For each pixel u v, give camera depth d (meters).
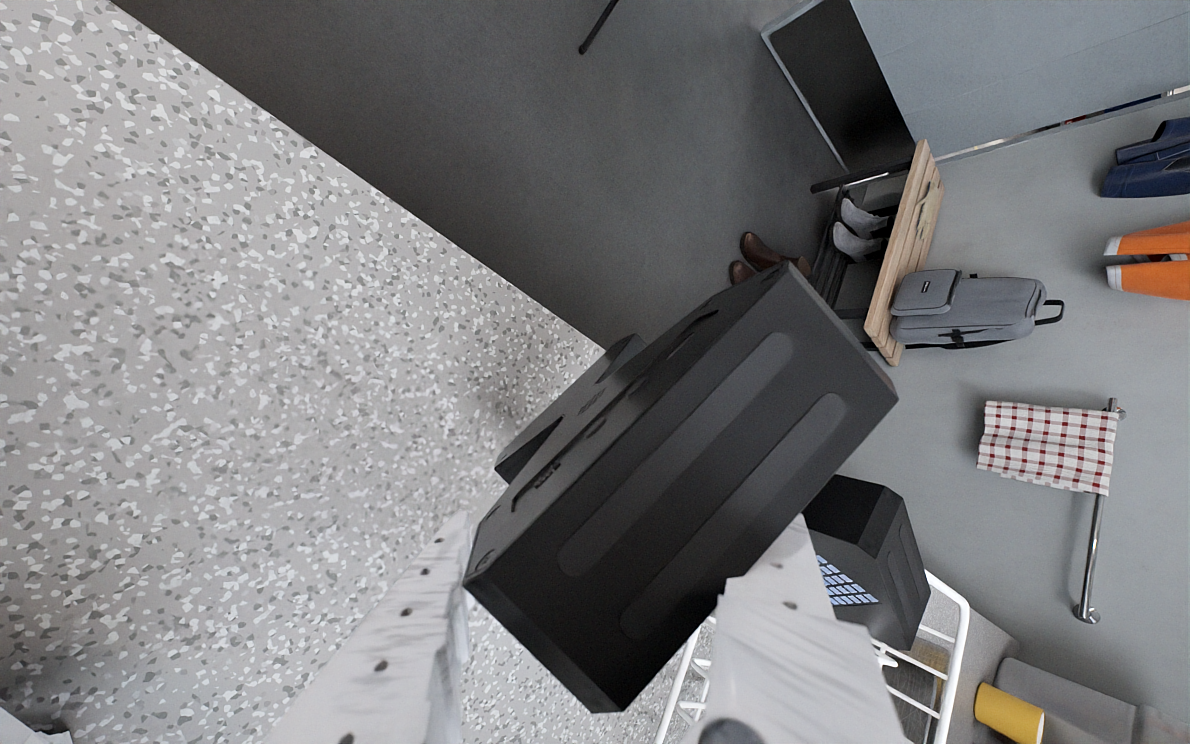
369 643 0.064
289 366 0.181
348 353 0.193
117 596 0.155
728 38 1.689
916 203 1.736
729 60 1.700
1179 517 1.079
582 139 1.321
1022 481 1.313
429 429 0.216
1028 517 1.268
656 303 1.542
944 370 1.600
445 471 0.222
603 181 1.376
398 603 0.072
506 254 1.197
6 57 0.134
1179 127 1.283
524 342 0.244
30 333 0.140
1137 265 1.237
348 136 0.961
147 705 0.161
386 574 0.208
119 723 0.157
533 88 1.216
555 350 0.256
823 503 0.196
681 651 0.339
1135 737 0.826
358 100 0.969
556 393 0.258
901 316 1.587
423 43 1.041
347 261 0.191
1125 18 1.358
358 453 0.198
